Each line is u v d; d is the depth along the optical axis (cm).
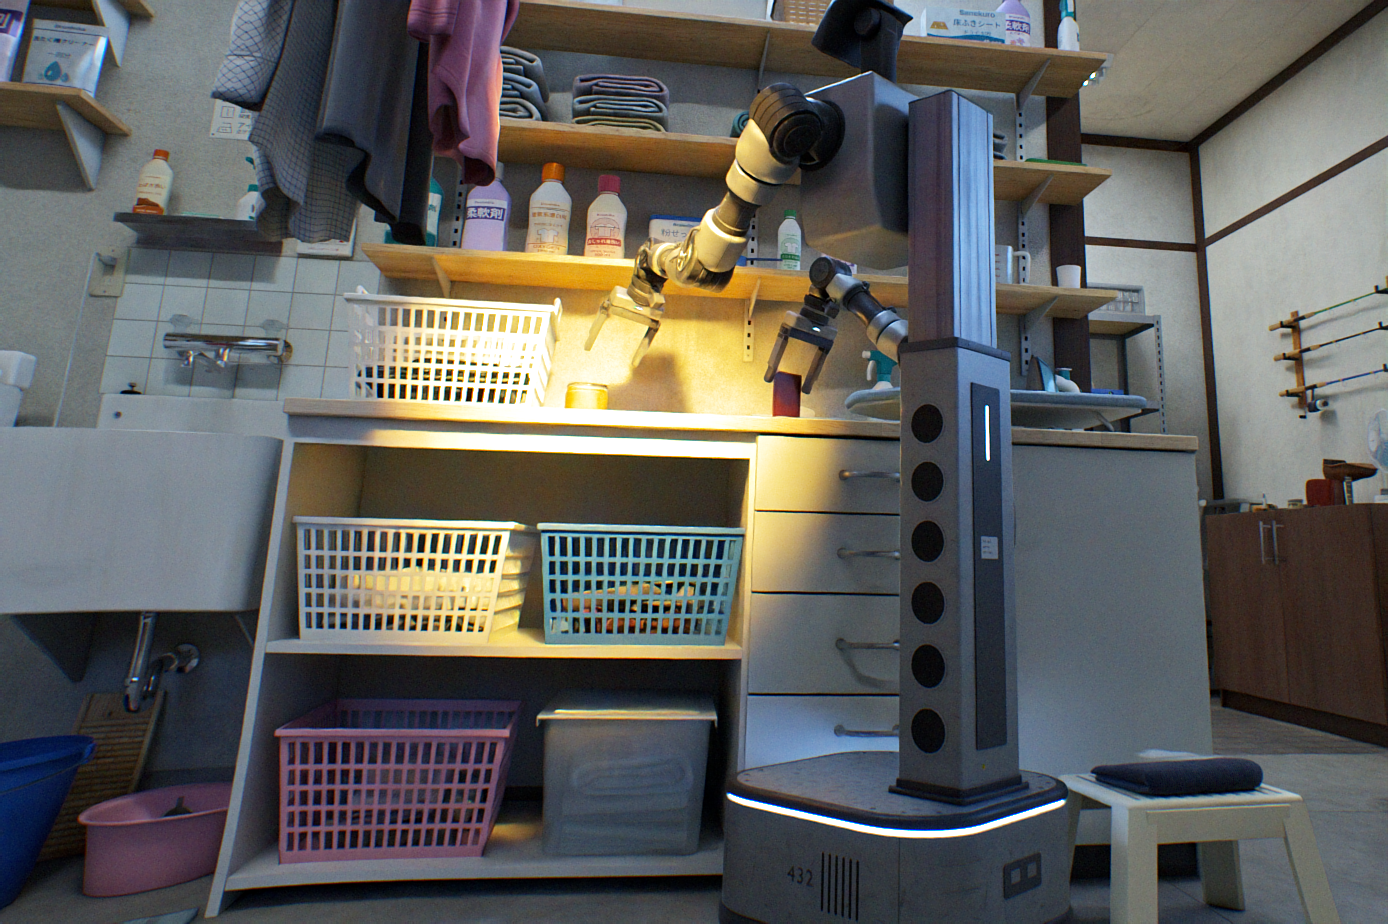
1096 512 216.2
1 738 226.2
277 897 184.8
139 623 213.8
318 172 144.7
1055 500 215.5
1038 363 271.0
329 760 219.5
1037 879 150.3
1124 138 601.6
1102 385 564.2
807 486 208.3
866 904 138.3
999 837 145.0
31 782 192.4
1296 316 493.9
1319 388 475.5
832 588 204.3
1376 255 442.6
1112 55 504.9
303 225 139.9
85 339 246.7
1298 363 489.7
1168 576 215.3
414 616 201.2
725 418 207.9
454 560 246.6
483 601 209.5
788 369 271.4
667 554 207.5
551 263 243.8
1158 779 168.0
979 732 153.0
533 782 237.7
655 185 277.9
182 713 231.2
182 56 266.6
